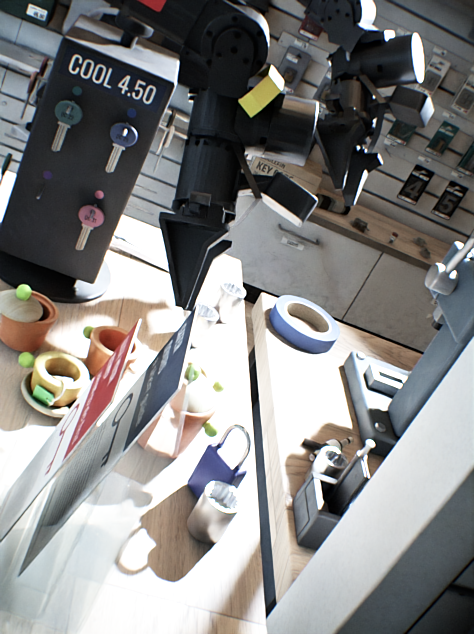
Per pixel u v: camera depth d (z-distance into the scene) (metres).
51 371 0.764
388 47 0.949
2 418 0.715
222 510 0.678
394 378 1.144
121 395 0.817
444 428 0.606
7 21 2.774
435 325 1.079
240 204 2.853
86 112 0.798
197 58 0.679
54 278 0.920
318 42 2.848
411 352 1.343
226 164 0.709
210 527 0.689
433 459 0.606
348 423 1.077
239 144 0.719
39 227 0.868
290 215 0.721
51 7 2.624
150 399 0.498
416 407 1.013
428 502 0.591
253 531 0.739
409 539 0.598
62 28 2.796
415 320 3.145
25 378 0.754
